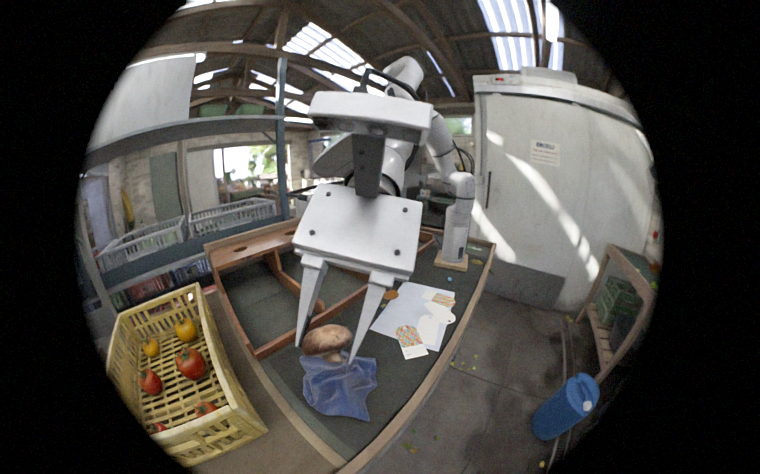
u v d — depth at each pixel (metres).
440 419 0.738
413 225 0.201
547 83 0.878
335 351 0.150
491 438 0.525
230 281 0.543
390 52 2.284
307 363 0.309
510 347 1.130
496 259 1.718
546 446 0.287
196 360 0.224
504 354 1.085
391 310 0.490
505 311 1.535
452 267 0.674
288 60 1.580
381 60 2.584
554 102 0.889
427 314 0.467
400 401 0.253
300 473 0.121
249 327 0.403
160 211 1.915
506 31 1.096
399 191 0.253
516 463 0.296
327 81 3.317
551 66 1.208
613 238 0.805
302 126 5.454
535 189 1.298
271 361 0.321
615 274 0.799
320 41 2.142
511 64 1.673
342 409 0.222
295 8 1.220
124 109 0.164
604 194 0.820
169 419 0.103
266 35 1.802
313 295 0.179
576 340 0.908
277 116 0.637
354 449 0.170
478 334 1.338
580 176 0.947
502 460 0.360
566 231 1.160
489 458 0.407
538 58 1.140
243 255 0.486
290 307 0.495
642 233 0.489
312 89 3.701
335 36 1.864
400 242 0.192
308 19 1.460
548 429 0.346
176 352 0.267
